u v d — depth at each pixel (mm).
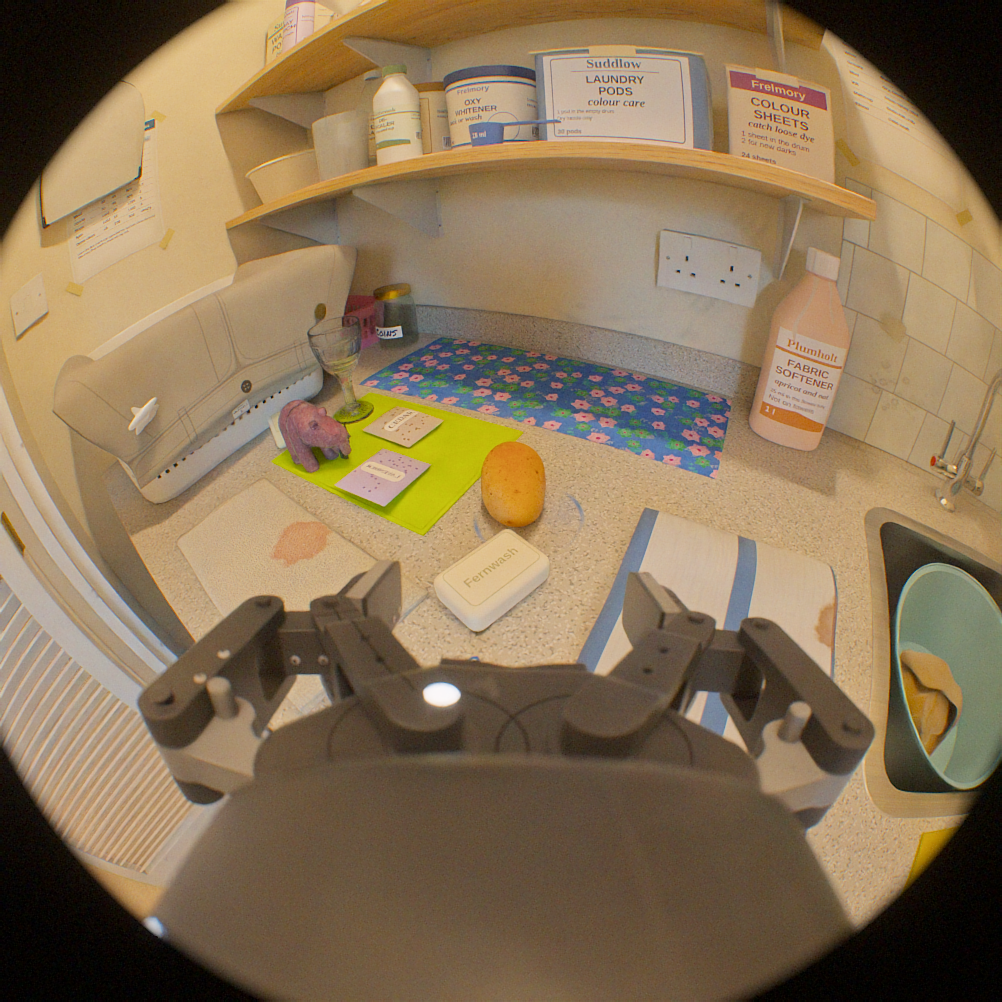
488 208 625
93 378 283
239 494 456
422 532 412
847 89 183
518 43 378
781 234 418
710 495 435
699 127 267
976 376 301
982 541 315
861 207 195
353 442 541
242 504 441
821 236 383
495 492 390
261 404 559
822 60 169
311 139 656
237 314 428
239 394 471
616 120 301
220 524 417
